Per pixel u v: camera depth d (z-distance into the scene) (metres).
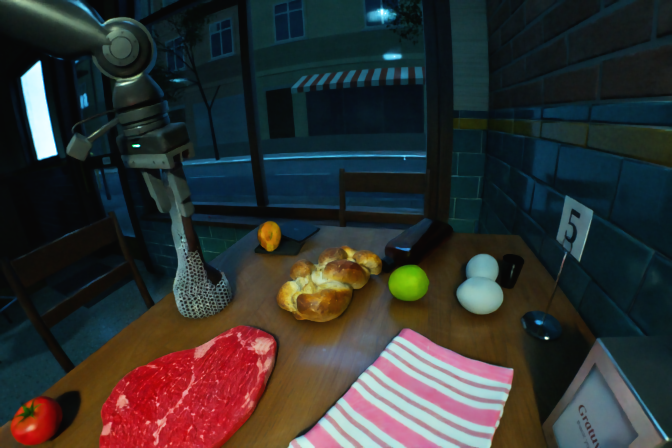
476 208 1.130
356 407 0.260
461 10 0.865
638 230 0.245
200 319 0.431
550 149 0.496
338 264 0.457
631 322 0.240
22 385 0.848
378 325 0.407
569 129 0.413
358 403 0.264
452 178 1.119
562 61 0.408
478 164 1.065
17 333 1.175
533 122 0.576
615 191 0.294
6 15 0.144
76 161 1.965
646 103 0.221
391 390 0.280
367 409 0.257
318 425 0.233
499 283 0.472
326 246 0.691
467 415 0.232
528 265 0.517
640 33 0.210
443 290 0.476
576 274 0.385
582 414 0.156
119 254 2.319
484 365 0.278
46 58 1.628
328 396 0.290
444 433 0.219
